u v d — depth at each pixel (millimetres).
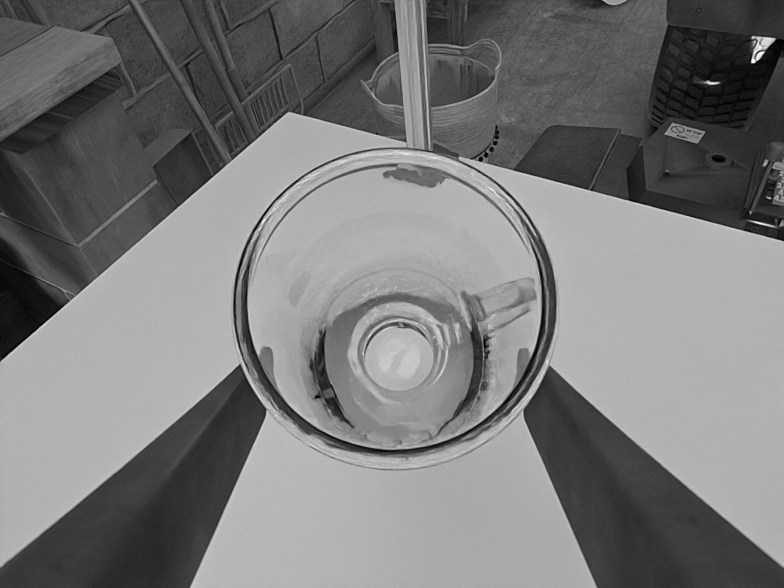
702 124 1585
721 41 1603
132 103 1608
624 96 2198
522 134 2104
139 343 514
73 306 552
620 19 2595
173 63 1404
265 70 2045
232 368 486
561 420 126
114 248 1066
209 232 603
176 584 96
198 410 122
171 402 470
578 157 1695
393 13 2671
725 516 372
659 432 413
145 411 467
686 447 404
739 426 410
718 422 414
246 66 1959
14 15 1284
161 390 479
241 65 1937
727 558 77
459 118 1626
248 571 379
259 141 704
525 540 374
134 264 582
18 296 1445
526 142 2070
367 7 2473
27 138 846
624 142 1706
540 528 378
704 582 74
